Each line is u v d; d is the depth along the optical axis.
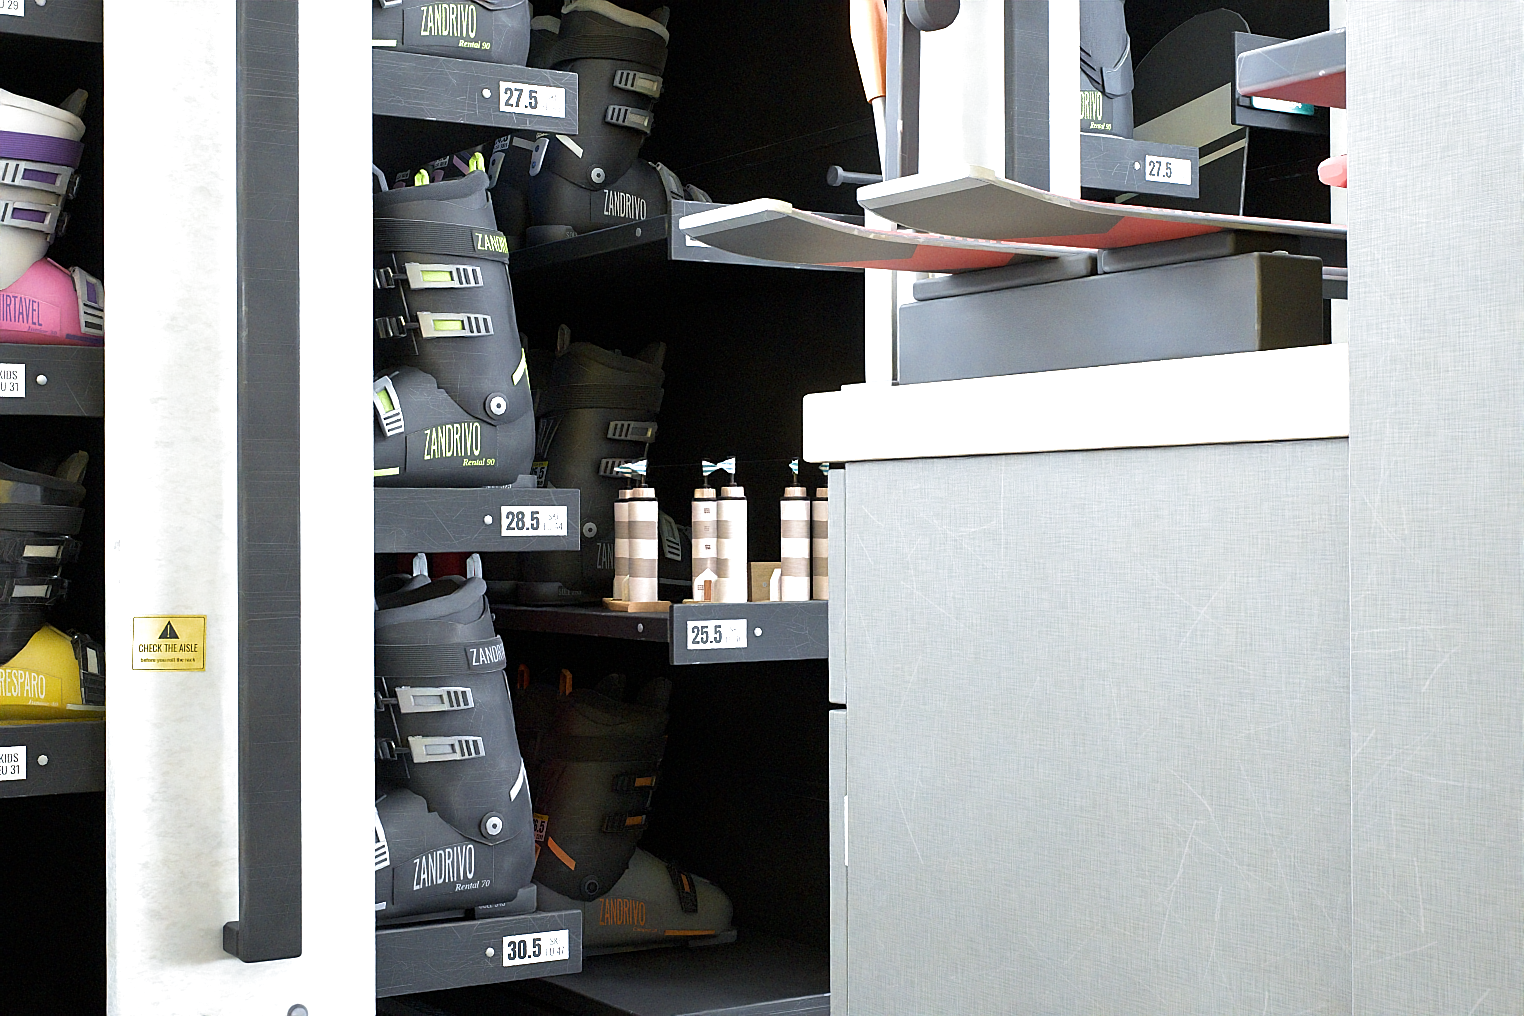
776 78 2.939
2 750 2.018
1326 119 2.946
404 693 2.271
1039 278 1.142
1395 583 0.914
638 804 2.782
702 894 2.833
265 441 2.010
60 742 2.047
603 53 2.734
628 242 2.484
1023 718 1.135
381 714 2.292
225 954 2.050
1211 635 1.021
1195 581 1.030
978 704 1.167
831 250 1.109
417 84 2.244
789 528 2.547
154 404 2.018
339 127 2.116
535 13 3.204
